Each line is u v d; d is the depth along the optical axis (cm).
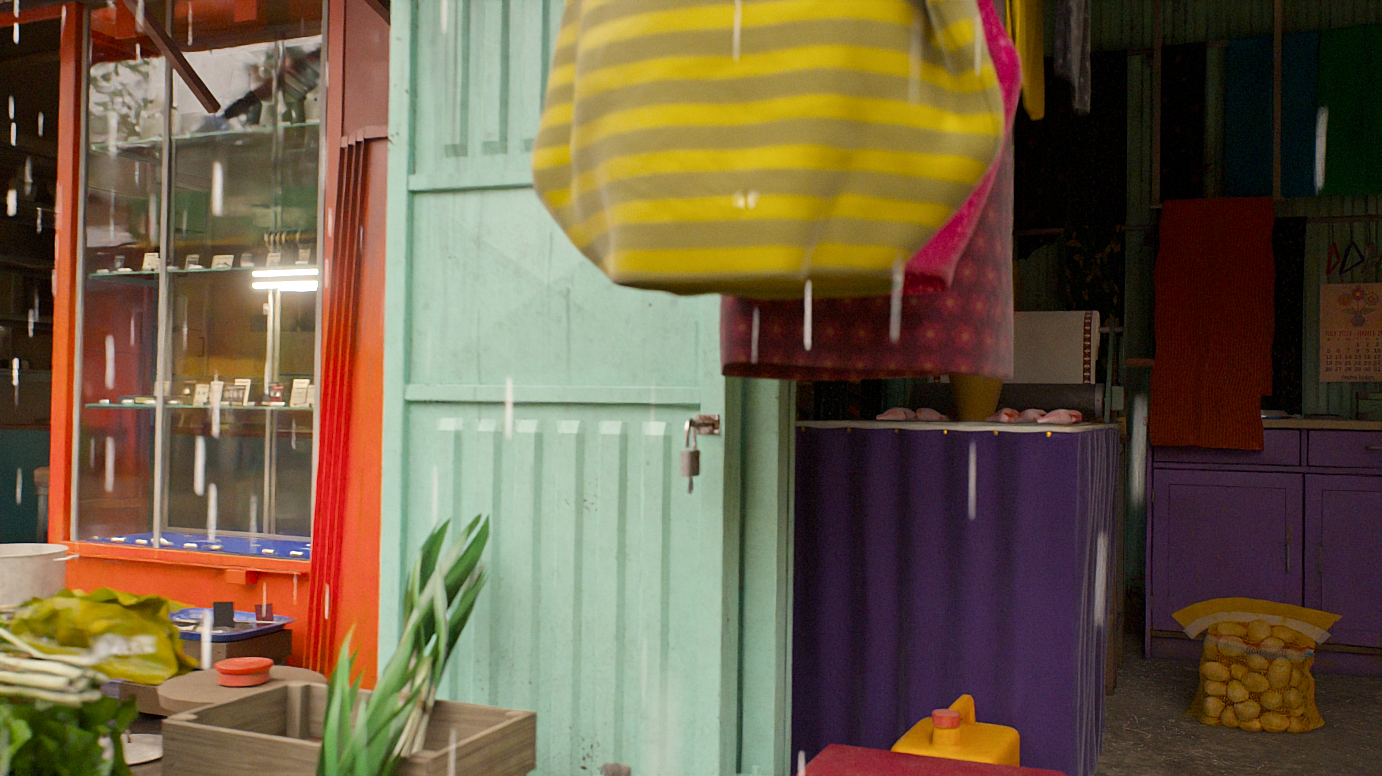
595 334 192.5
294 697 186.8
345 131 329.0
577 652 192.6
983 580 224.3
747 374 173.5
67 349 367.9
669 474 188.1
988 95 109.2
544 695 194.9
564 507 193.2
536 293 195.6
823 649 235.1
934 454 227.8
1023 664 219.4
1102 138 451.6
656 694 187.1
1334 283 430.7
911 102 110.2
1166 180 440.0
